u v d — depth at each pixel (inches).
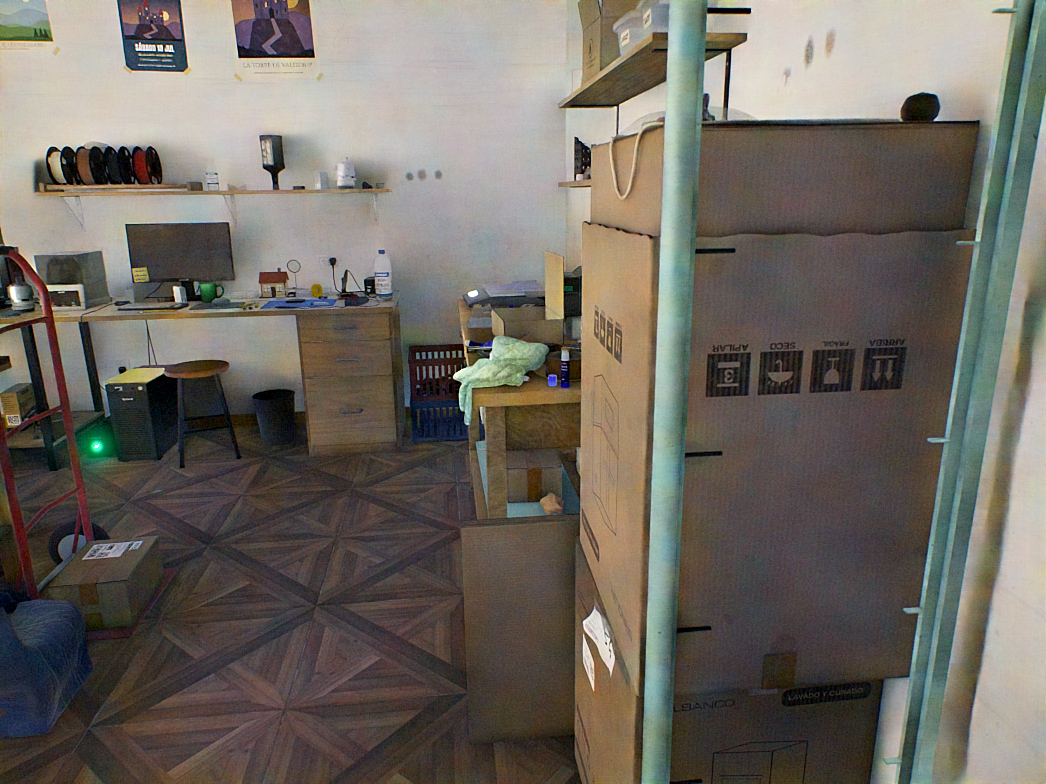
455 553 103.20
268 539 108.31
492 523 59.81
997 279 32.28
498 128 151.57
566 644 64.38
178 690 75.61
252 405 161.12
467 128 150.85
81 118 142.14
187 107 143.75
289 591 94.01
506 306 110.15
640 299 36.19
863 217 35.02
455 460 139.15
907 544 39.62
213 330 155.80
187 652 81.85
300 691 75.09
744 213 34.38
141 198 147.20
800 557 39.13
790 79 55.78
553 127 152.80
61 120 141.84
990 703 37.77
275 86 144.57
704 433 36.66
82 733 69.87
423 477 131.01
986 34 36.03
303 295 151.52
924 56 40.58
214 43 141.33
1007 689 36.56
